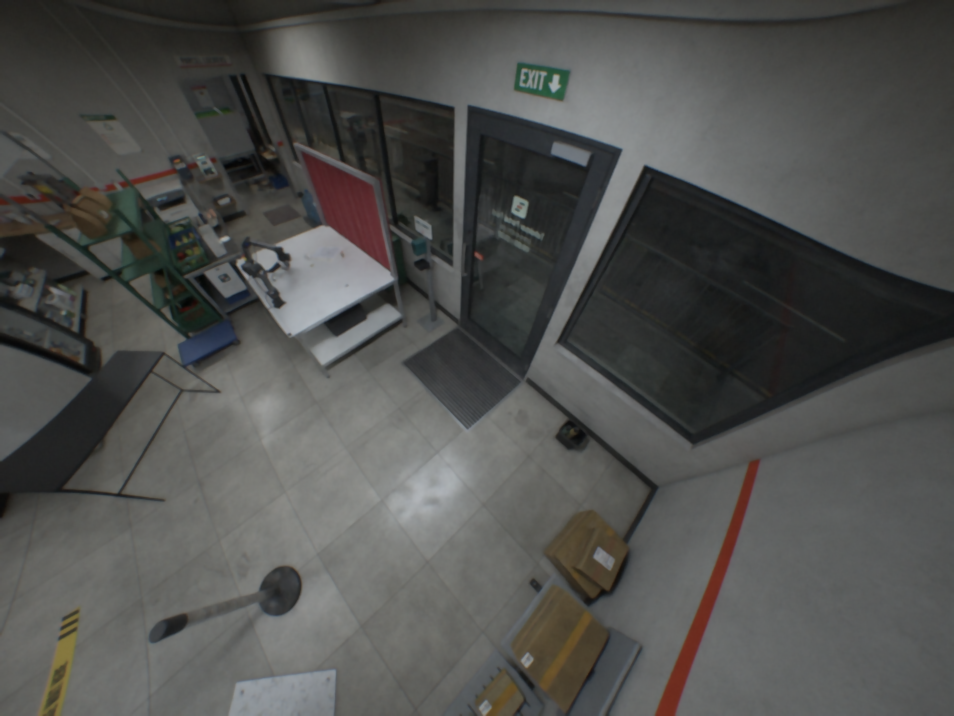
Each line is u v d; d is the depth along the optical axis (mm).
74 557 1616
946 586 565
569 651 1145
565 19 928
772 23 621
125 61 2710
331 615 1609
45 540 1661
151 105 3006
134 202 2272
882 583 624
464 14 1172
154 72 2869
